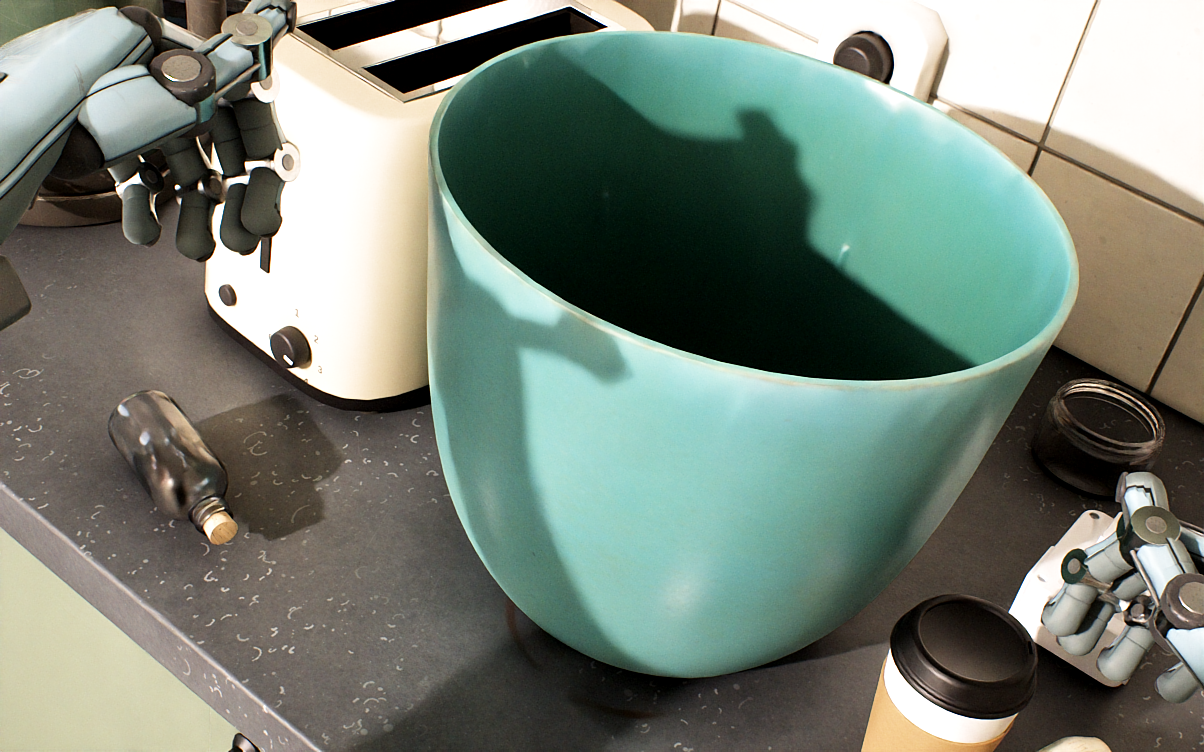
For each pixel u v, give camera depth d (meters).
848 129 0.815
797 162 0.835
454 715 0.723
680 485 0.617
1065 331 1.062
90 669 0.926
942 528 0.896
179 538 0.783
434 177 0.643
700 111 0.826
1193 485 0.973
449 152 0.714
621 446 0.613
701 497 0.619
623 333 0.578
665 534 0.638
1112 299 1.030
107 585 0.760
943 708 0.653
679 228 0.863
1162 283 1.003
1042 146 1.022
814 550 0.648
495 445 0.661
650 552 0.648
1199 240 0.976
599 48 0.785
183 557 0.773
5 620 0.978
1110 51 0.963
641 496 0.627
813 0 1.080
